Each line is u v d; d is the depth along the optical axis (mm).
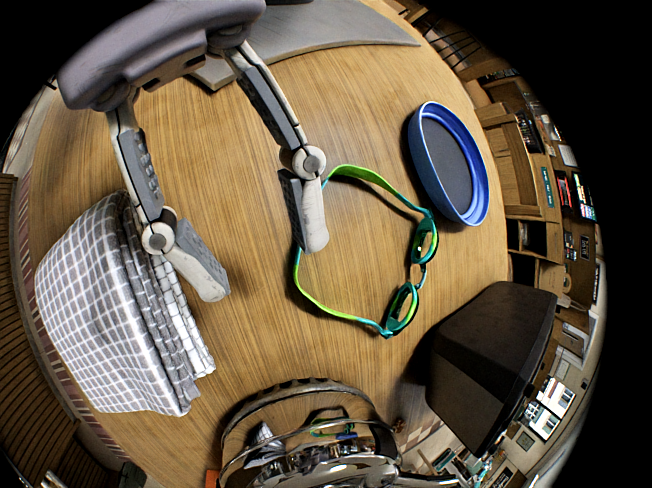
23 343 506
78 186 113
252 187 159
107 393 119
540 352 78
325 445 121
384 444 128
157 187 51
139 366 107
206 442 221
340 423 140
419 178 181
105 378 114
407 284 191
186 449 220
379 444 126
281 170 67
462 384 157
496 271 252
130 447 207
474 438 126
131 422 195
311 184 62
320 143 157
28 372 489
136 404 128
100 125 96
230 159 148
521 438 1495
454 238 210
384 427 150
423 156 148
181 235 59
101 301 95
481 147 181
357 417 150
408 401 270
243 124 140
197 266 69
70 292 88
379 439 130
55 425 583
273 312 191
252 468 118
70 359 101
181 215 154
